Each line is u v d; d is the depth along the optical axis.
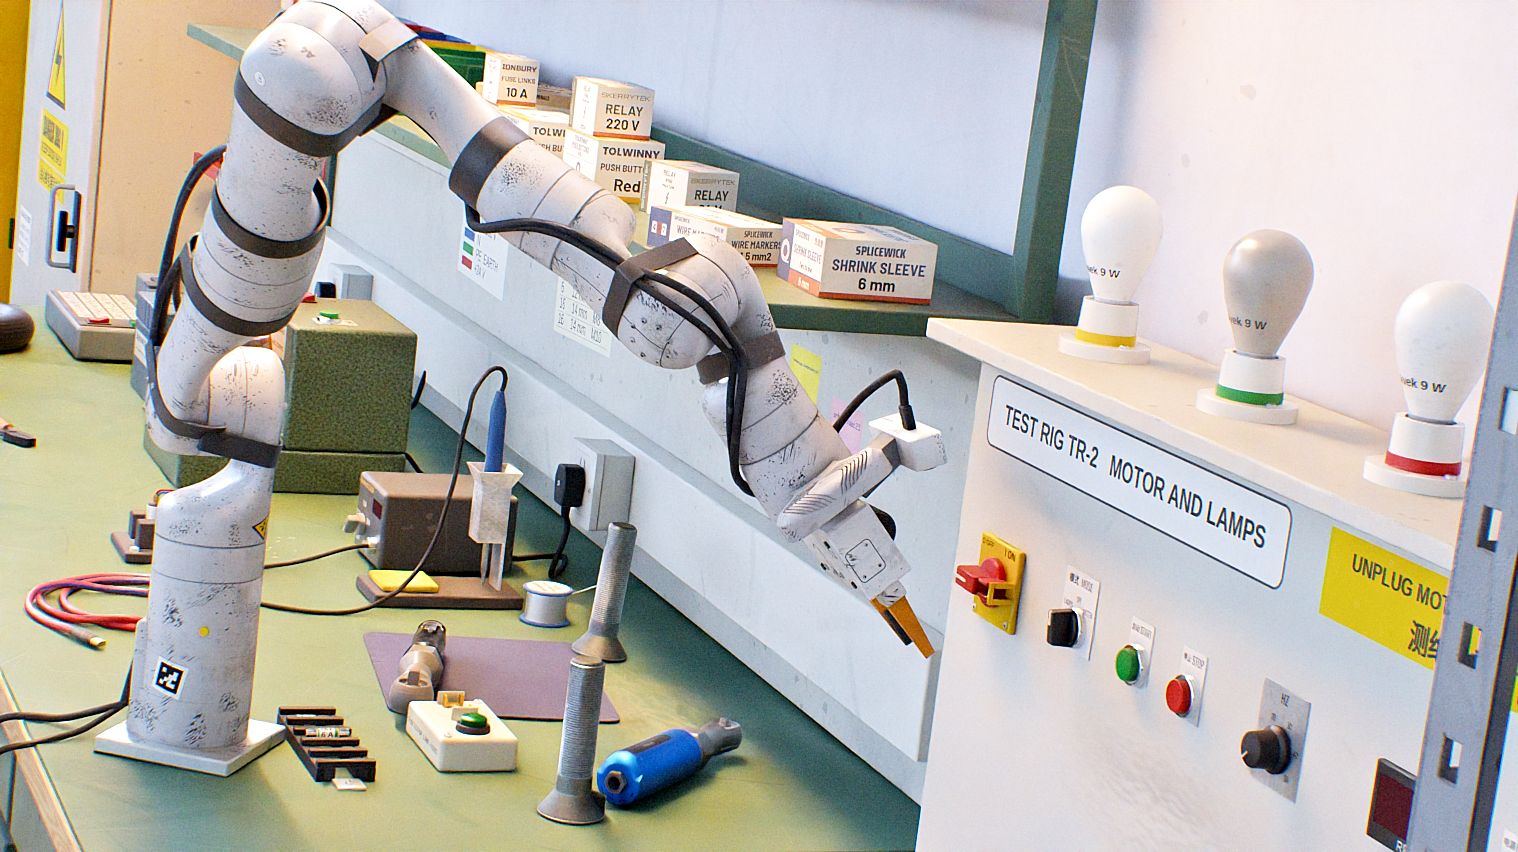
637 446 3.132
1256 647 1.859
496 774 2.484
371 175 4.324
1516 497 1.193
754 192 2.948
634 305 2.007
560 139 2.932
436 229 3.994
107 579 2.926
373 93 2.070
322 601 2.966
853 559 2.057
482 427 3.759
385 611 2.957
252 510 2.389
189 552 2.386
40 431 3.587
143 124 5.027
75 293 4.285
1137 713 1.993
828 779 2.584
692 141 3.117
